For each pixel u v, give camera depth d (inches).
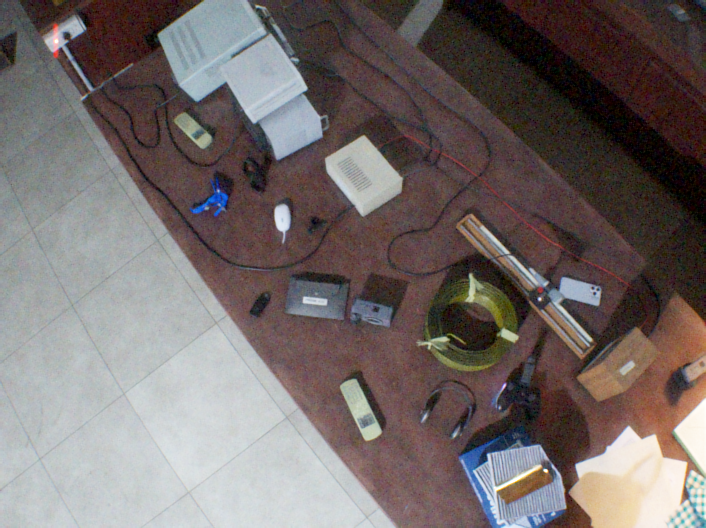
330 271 74.81
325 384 69.18
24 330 109.73
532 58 125.68
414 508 63.09
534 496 58.27
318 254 75.80
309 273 74.82
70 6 97.95
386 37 90.05
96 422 102.12
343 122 83.75
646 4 92.52
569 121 124.12
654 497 61.63
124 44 113.50
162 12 113.93
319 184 79.85
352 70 87.55
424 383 68.76
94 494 96.73
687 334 69.36
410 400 68.04
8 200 122.29
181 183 80.89
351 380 68.29
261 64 75.83
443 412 67.31
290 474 97.82
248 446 99.95
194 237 77.47
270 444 99.99
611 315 70.94
